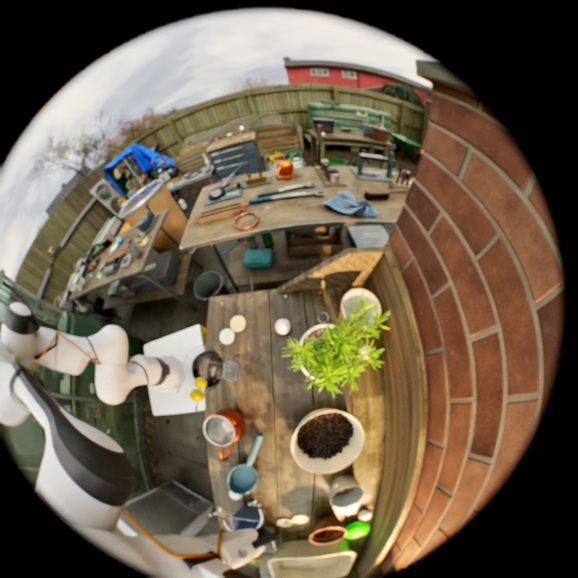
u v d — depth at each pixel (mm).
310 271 459
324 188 743
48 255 1418
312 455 329
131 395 1365
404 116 1520
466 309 160
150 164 2526
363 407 372
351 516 200
